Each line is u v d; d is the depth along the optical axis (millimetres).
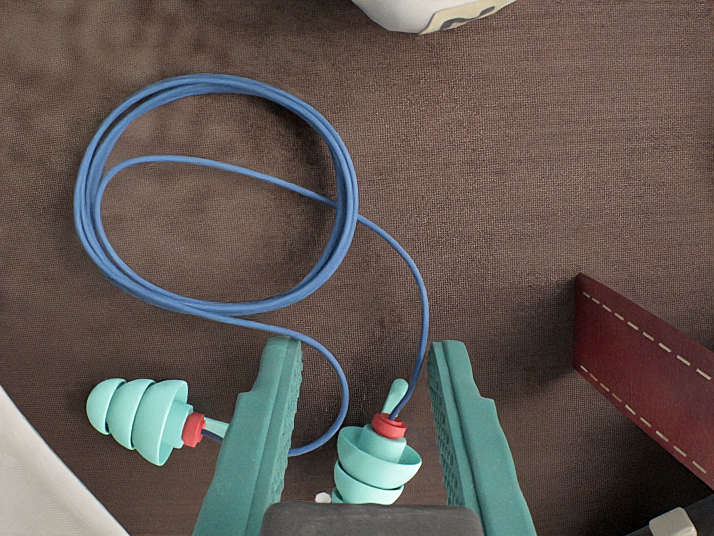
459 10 148
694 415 149
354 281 211
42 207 206
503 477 135
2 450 217
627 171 201
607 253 207
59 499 224
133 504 231
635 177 202
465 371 179
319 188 204
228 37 193
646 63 193
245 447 143
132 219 207
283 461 157
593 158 200
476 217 205
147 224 207
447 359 184
